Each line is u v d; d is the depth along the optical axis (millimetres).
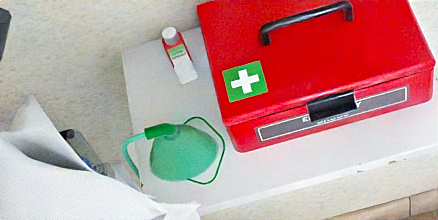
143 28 1105
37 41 1086
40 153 491
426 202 1793
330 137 970
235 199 955
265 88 922
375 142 952
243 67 946
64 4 1034
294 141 979
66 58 1129
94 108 1248
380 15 942
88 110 1249
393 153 939
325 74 914
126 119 1292
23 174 427
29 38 1077
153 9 1075
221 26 990
